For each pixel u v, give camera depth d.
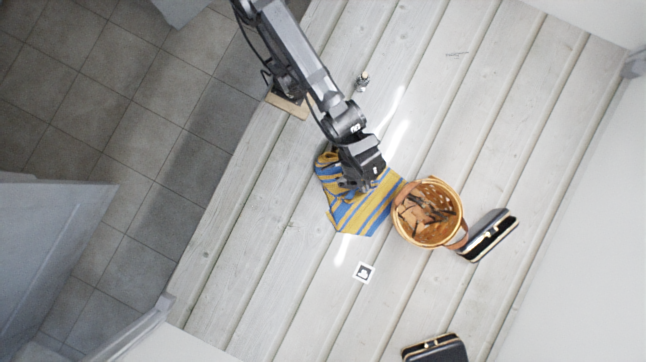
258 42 1.831
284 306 0.980
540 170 0.990
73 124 1.820
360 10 1.005
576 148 0.991
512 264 0.982
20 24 1.837
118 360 0.750
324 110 0.604
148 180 1.810
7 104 1.824
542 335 0.861
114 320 1.788
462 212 0.872
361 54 1.001
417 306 0.979
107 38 1.834
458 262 0.982
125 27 1.836
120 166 1.813
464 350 0.919
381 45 1.002
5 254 1.332
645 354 0.637
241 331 0.978
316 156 0.992
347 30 1.004
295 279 0.982
